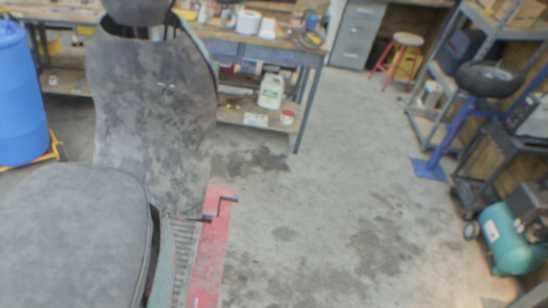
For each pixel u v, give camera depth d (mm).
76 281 516
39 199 611
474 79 2351
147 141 1155
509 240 2163
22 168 2764
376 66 4018
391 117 3599
